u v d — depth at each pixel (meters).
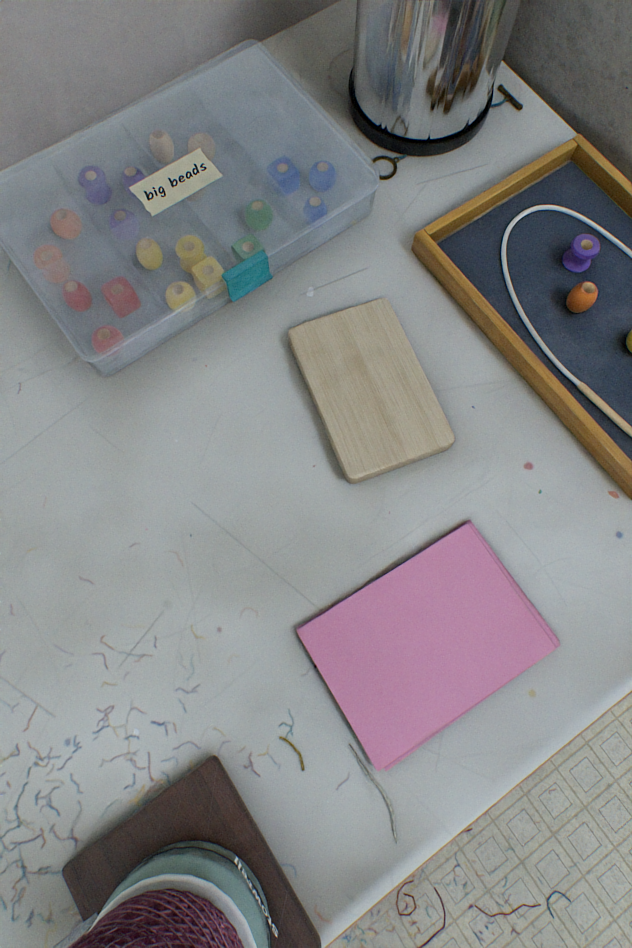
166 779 0.405
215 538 0.454
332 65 0.598
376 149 0.567
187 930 0.271
